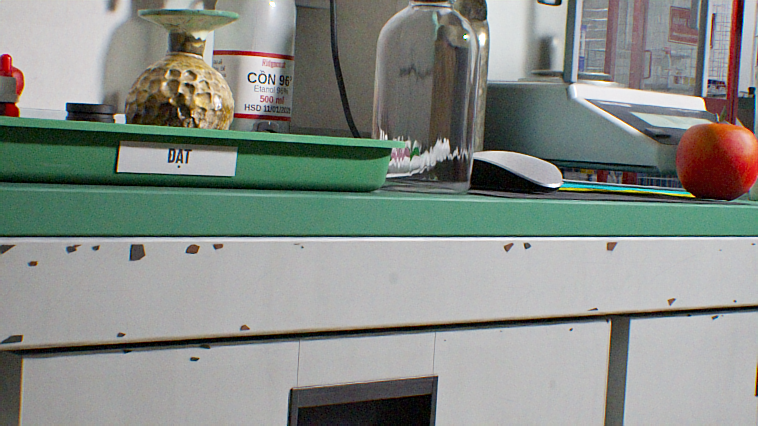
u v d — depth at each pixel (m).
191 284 0.694
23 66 1.312
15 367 0.644
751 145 1.027
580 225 0.892
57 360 0.654
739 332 1.033
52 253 0.641
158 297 0.682
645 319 0.955
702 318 1.000
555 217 0.876
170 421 0.699
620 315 0.949
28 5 1.311
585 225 0.896
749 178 1.030
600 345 0.924
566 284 0.887
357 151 0.795
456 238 0.819
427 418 0.822
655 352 0.966
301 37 1.532
